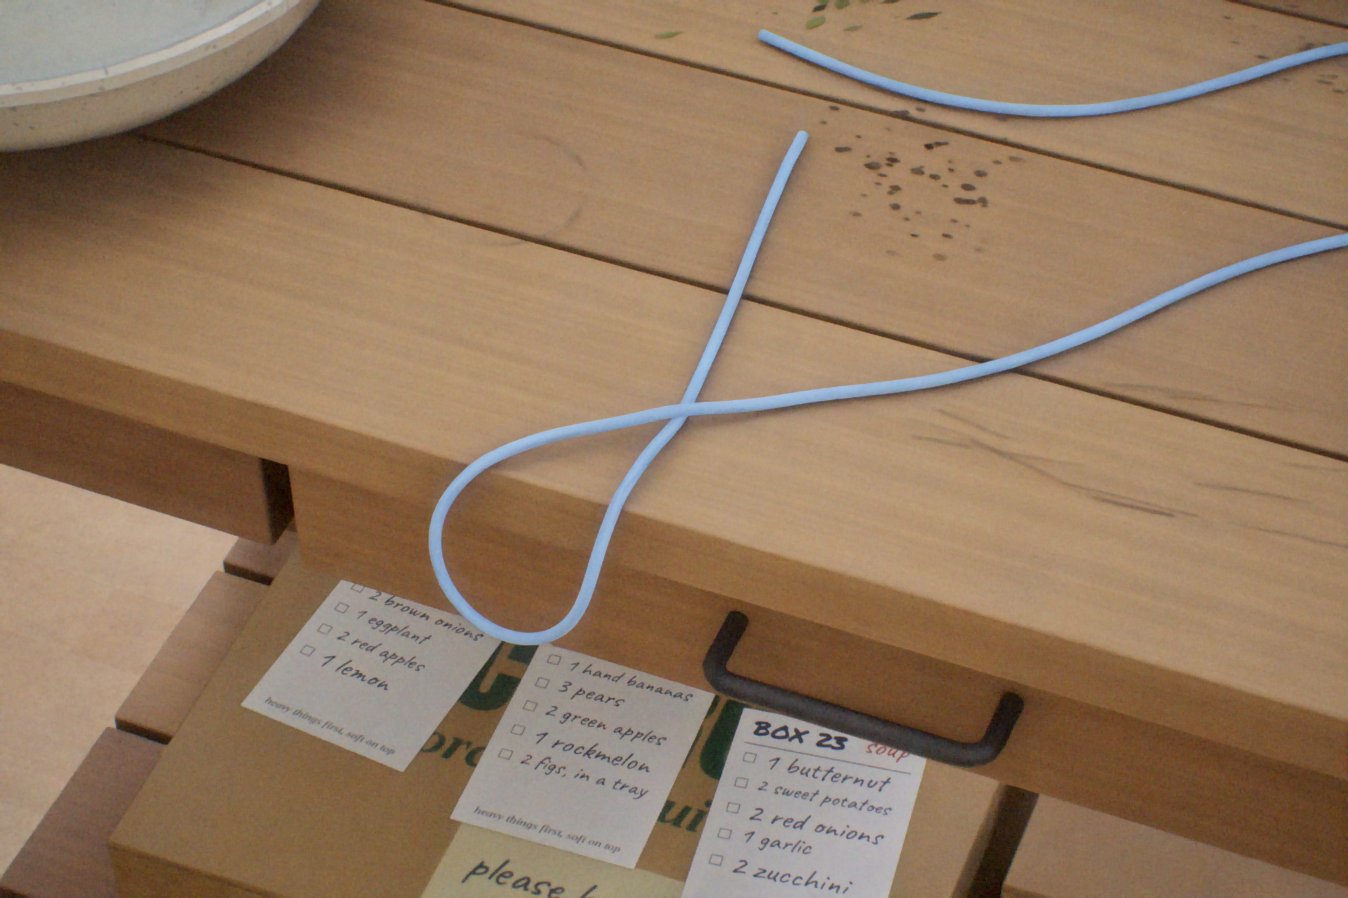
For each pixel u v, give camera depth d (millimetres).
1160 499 1248
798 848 1755
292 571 1900
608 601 1348
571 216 1366
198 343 1319
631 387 1296
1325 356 1299
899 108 1408
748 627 1324
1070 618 1209
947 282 1333
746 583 1252
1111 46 1434
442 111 1414
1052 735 1295
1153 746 1276
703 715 1819
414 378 1302
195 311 1332
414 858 1757
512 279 1340
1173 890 1512
